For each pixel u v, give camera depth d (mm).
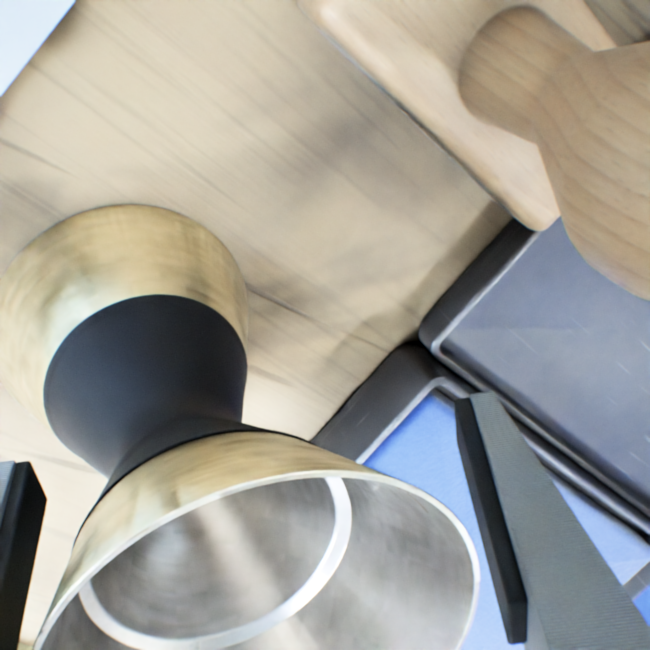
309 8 141
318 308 187
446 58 147
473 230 189
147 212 161
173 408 138
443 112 152
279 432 122
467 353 203
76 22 142
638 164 107
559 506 102
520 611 97
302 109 162
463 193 183
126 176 158
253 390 193
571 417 226
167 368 143
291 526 142
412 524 123
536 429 216
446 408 196
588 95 116
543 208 170
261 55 154
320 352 193
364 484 124
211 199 166
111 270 152
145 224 159
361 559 136
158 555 143
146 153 157
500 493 105
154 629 137
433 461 203
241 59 154
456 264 192
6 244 158
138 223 159
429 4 141
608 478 235
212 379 146
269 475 99
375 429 192
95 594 128
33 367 155
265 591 143
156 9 145
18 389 164
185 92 154
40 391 155
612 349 217
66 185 156
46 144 151
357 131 168
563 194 118
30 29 135
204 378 145
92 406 145
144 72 150
